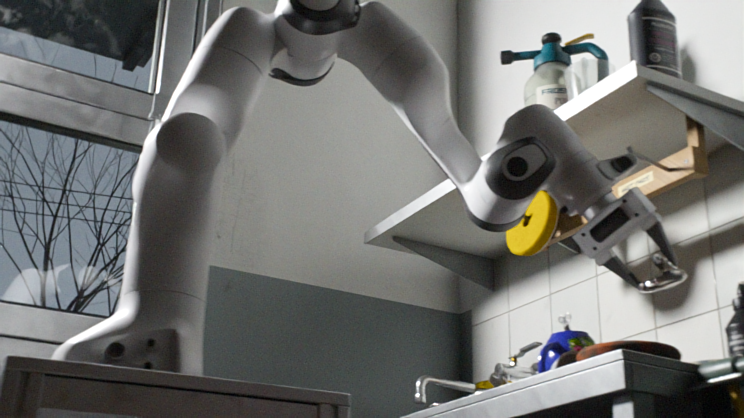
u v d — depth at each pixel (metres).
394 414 2.336
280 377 2.223
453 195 2.084
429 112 1.579
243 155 2.365
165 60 2.282
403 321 2.433
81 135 2.135
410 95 1.543
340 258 2.403
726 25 1.931
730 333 1.582
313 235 2.387
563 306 2.161
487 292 2.425
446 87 1.577
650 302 1.935
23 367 1.068
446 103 1.600
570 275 2.163
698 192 1.888
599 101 1.707
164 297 1.305
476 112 2.665
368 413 2.303
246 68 1.474
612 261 1.536
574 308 2.128
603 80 1.694
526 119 1.537
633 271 1.995
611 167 1.524
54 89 2.127
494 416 1.424
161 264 1.321
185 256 1.335
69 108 2.129
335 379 2.289
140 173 1.360
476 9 2.784
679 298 1.872
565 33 2.386
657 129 1.796
